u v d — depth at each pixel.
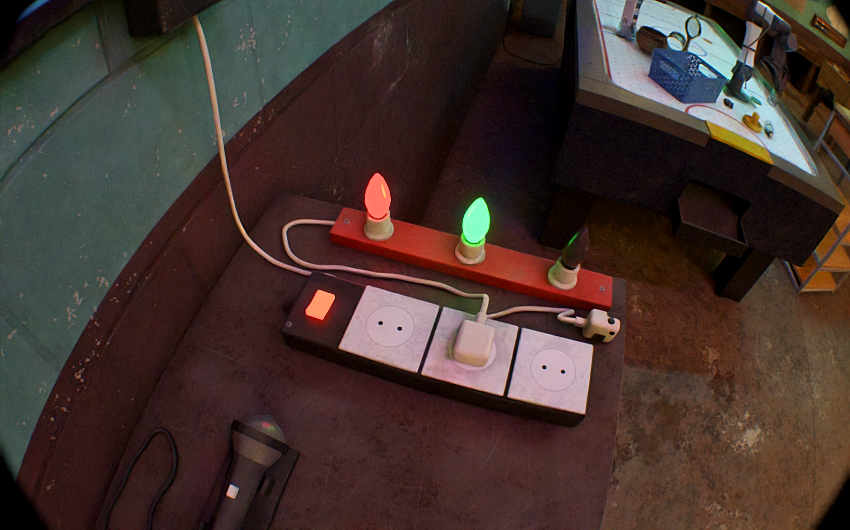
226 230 0.523
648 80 1.298
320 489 0.375
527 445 0.419
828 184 1.043
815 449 1.145
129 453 0.359
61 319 0.265
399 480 0.389
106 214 0.307
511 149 2.235
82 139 0.253
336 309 0.471
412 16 0.990
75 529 0.251
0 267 0.187
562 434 0.427
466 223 0.502
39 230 0.227
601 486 0.386
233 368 0.450
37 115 0.195
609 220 1.948
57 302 0.259
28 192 0.207
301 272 0.537
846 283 1.810
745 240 1.176
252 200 0.568
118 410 0.353
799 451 1.158
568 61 1.669
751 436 1.242
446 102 1.739
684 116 1.115
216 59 0.396
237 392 0.432
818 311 1.655
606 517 1.100
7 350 0.197
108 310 0.330
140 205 0.352
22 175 0.197
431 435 0.423
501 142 2.269
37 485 0.210
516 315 0.523
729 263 1.628
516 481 0.392
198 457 0.376
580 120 1.202
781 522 0.962
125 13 0.245
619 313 0.532
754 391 1.374
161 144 0.359
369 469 0.394
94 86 0.247
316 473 0.385
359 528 0.352
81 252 0.283
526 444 0.419
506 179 2.074
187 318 0.474
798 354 1.482
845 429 1.173
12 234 0.197
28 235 0.215
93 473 0.302
